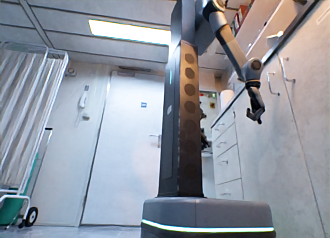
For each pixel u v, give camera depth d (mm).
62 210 1978
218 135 1511
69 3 1961
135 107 2581
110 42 2413
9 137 1666
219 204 554
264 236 575
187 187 642
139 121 2505
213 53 2461
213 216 530
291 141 716
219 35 836
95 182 2129
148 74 2834
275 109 826
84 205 2021
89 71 2675
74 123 2375
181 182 639
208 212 527
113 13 2045
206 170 2362
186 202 533
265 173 861
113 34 2271
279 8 1228
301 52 701
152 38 2303
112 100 2577
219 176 1421
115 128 2420
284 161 745
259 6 1529
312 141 623
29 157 1674
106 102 2552
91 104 2489
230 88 2565
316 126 612
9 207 1659
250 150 1007
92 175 2155
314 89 631
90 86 2620
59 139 2270
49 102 1908
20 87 1865
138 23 2146
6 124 1719
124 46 2465
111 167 2219
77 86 2593
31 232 1465
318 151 597
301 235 637
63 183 2082
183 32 958
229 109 1331
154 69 2857
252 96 748
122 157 2283
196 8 1123
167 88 946
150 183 2205
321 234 565
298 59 713
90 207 2022
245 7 1836
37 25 2219
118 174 2197
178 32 1006
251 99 783
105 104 2537
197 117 775
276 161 792
